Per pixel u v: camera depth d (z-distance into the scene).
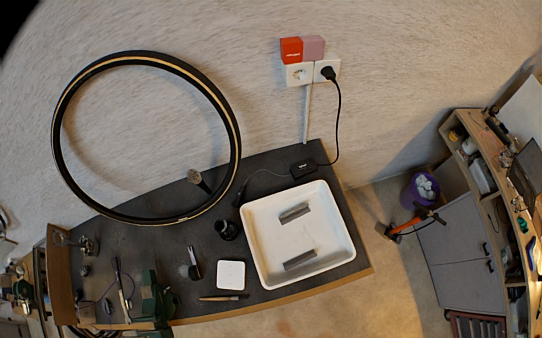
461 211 1.016
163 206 0.795
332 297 1.457
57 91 0.193
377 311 1.415
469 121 0.799
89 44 0.171
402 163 1.592
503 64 0.520
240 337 1.339
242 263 0.711
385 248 1.580
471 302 0.978
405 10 0.343
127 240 0.738
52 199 0.469
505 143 0.749
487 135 0.779
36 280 0.490
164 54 0.301
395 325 1.370
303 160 0.870
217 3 0.262
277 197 0.766
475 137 0.763
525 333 0.494
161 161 0.683
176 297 0.663
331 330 1.371
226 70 0.451
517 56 0.427
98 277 0.666
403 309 1.412
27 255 0.575
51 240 0.560
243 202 0.806
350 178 1.556
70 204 0.580
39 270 0.585
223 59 0.415
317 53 0.439
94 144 0.432
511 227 0.774
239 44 0.389
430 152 1.537
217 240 0.755
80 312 0.496
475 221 0.909
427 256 1.474
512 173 0.687
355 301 1.445
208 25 0.308
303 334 1.361
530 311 0.461
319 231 0.769
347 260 0.683
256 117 0.671
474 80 0.671
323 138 0.930
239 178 0.840
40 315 0.399
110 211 0.599
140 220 0.702
